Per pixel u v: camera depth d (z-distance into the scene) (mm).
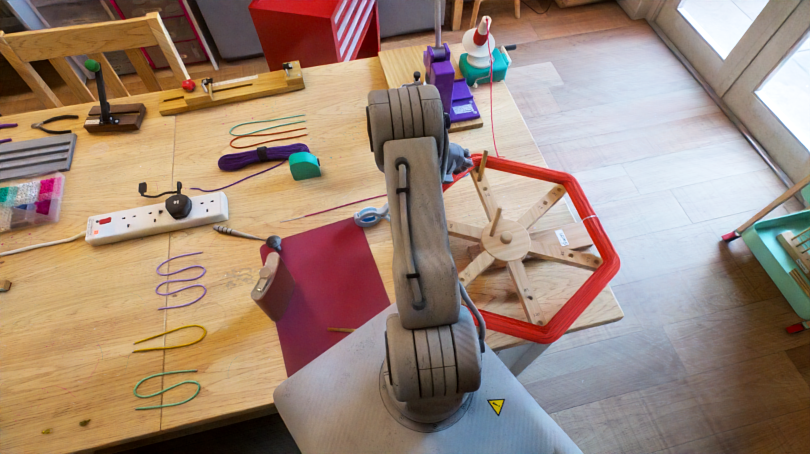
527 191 987
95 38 1126
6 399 764
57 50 1131
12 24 2314
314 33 1492
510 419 528
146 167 1029
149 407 752
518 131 1080
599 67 2318
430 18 2360
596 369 1515
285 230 938
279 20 1477
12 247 920
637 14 2500
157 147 1060
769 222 1664
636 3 2460
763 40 1897
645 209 1854
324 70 1200
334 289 864
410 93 394
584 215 853
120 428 739
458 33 2472
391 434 519
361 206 968
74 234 935
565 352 1545
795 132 1870
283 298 812
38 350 808
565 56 2365
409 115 387
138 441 1343
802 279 1583
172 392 768
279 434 1415
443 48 960
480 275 881
